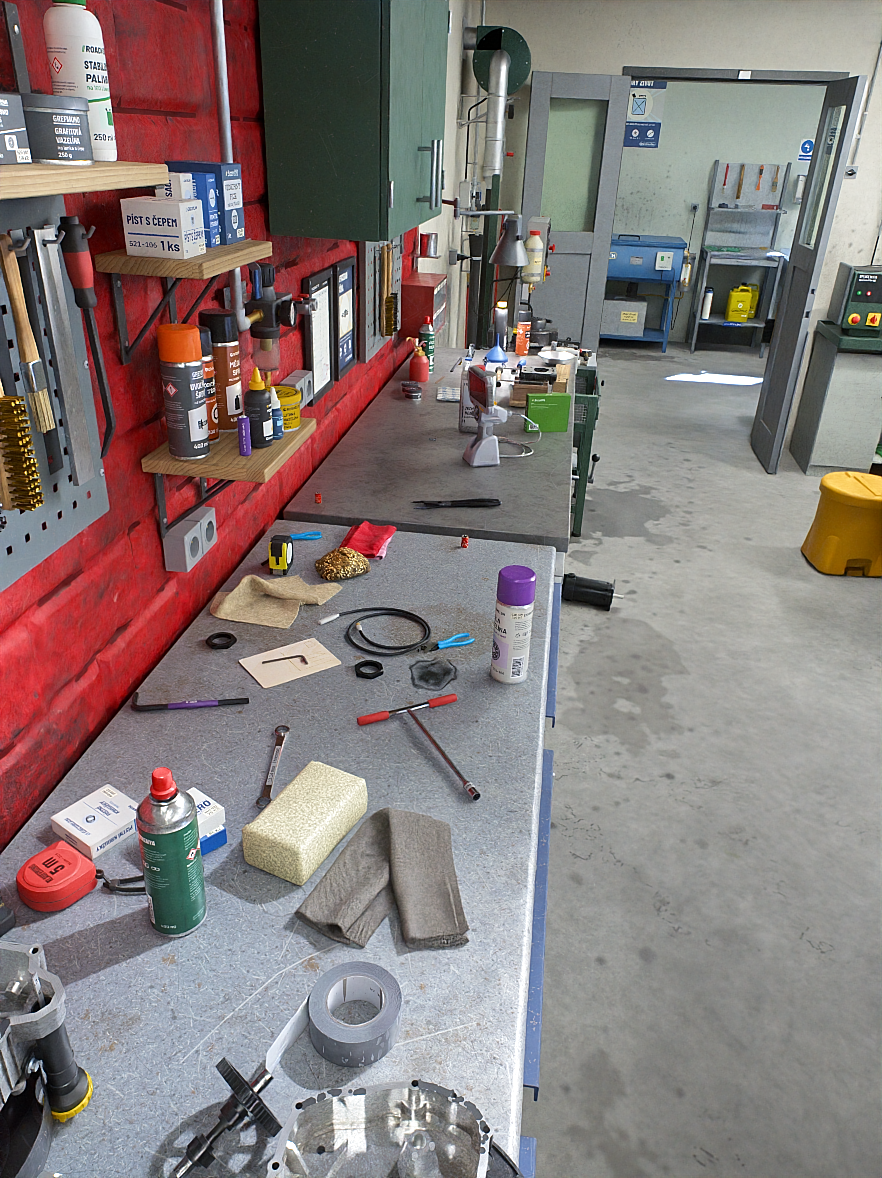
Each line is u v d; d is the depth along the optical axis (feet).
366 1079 2.864
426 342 11.200
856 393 16.636
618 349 27.580
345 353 8.709
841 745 9.561
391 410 9.782
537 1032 3.236
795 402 18.622
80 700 4.338
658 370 25.215
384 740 4.446
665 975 6.815
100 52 3.224
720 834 8.233
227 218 4.515
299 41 5.725
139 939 3.312
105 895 3.492
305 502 7.247
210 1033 2.988
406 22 6.080
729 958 6.987
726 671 10.805
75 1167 2.603
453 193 15.331
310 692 4.800
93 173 2.987
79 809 3.808
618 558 13.628
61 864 3.449
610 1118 5.815
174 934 3.315
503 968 3.262
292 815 3.645
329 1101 2.649
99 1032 2.976
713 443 19.159
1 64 3.366
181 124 4.851
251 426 4.794
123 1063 2.884
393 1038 2.947
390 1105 2.709
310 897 3.452
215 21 4.641
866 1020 6.563
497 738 4.505
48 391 3.650
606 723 9.713
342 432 9.141
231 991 3.132
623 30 16.163
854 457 17.164
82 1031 2.977
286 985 3.161
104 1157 2.630
